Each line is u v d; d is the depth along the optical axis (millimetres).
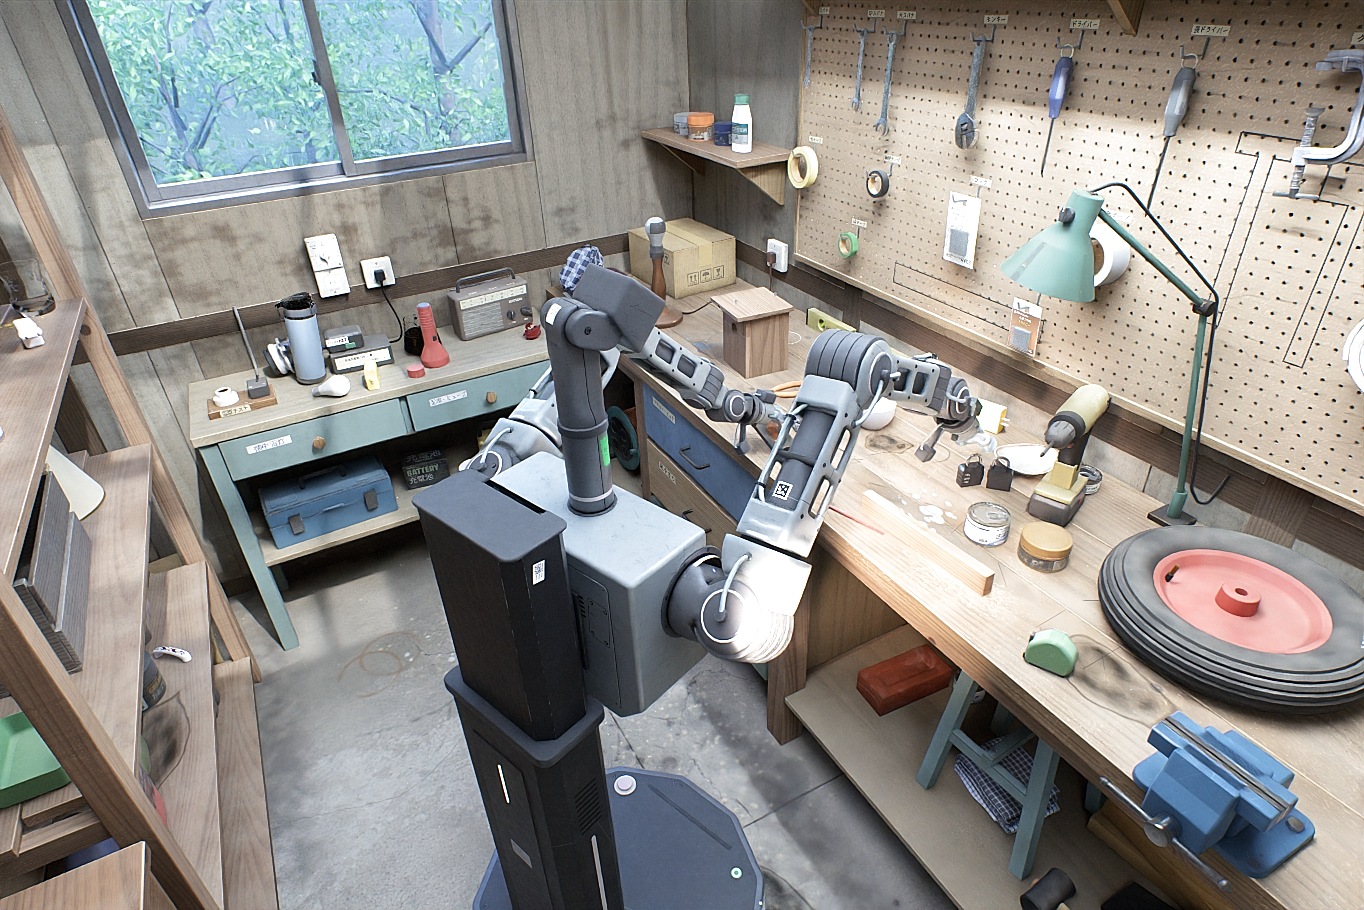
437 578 1028
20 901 1015
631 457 2801
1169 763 949
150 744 1621
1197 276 1348
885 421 1809
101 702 1237
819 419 1022
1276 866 938
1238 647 1132
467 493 983
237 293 2295
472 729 1148
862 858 1843
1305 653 1123
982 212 1705
